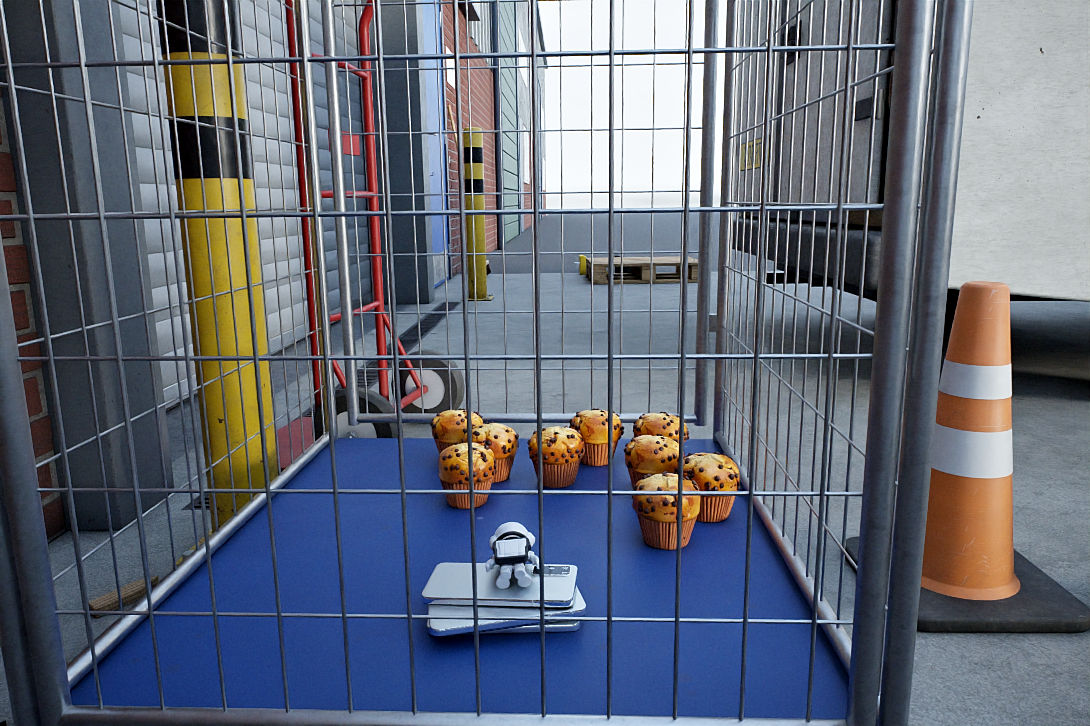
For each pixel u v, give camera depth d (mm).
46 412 1383
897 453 539
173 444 1944
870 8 2018
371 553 930
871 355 536
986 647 1026
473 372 2719
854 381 672
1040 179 1951
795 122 2692
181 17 1134
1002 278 2003
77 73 1308
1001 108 1920
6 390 560
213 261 1207
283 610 802
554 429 1143
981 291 1074
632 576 864
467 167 4567
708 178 1277
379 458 1275
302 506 1077
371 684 677
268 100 3015
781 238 2813
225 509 1290
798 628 756
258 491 577
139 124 2108
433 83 5351
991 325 1073
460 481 1034
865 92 2056
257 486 1297
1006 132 1931
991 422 1086
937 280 514
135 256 1480
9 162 1289
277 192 3102
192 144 1170
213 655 723
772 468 1715
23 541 581
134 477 577
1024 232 1978
